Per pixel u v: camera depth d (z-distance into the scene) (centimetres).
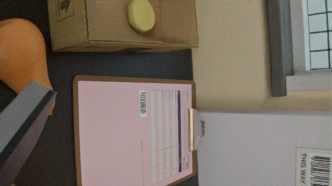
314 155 49.6
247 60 66.2
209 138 64.9
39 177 31.4
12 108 5.2
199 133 59.5
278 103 62.3
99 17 38.4
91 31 37.3
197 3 73.7
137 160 45.1
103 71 39.7
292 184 52.9
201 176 67.7
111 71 40.9
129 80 43.7
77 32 28.4
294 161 52.2
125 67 43.3
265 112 57.7
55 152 33.2
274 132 54.4
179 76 55.9
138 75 45.8
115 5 40.9
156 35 49.1
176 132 54.4
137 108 45.2
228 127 61.3
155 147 49.0
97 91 38.3
